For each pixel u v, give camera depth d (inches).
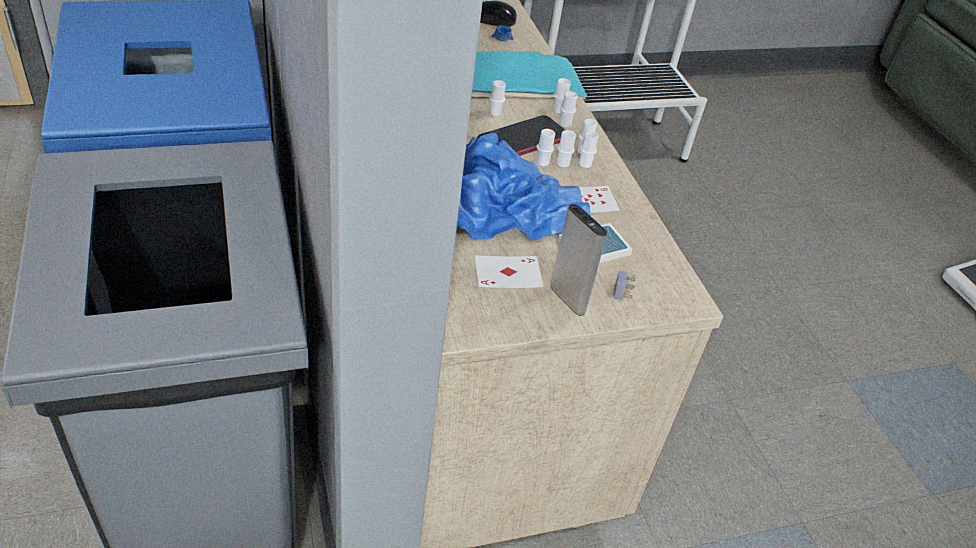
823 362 77.33
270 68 71.04
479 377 43.59
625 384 47.71
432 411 43.32
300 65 43.16
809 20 112.98
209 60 57.41
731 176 97.85
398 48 28.79
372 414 42.13
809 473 67.92
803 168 100.89
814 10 112.07
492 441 47.96
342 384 39.97
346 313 36.78
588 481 54.10
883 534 64.51
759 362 76.38
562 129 56.41
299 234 57.66
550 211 49.34
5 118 89.85
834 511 65.53
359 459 44.43
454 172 33.11
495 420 46.62
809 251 89.20
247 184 48.14
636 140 101.12
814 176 99.89
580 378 46.12
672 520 63.25
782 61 116.39
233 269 43.01
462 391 44.01
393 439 44.05
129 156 48.76
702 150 101.20
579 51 106.34
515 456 49.70
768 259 87.41
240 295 41.74
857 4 113.36
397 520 49.63
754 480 66.79
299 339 40.09
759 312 81.29
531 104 59.01
